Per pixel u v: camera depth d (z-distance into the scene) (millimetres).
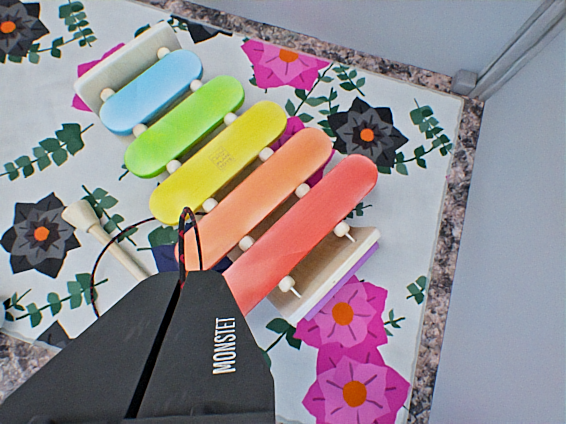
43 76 366
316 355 312
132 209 336
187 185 285
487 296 274
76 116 357
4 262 319
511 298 246
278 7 368
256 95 372
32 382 97
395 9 330
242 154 293
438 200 353
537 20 284
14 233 326
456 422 266
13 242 324
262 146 295
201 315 120
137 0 395
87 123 355
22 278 317
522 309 233
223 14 395
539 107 281
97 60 373
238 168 290
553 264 218
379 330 320
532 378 208
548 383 196
